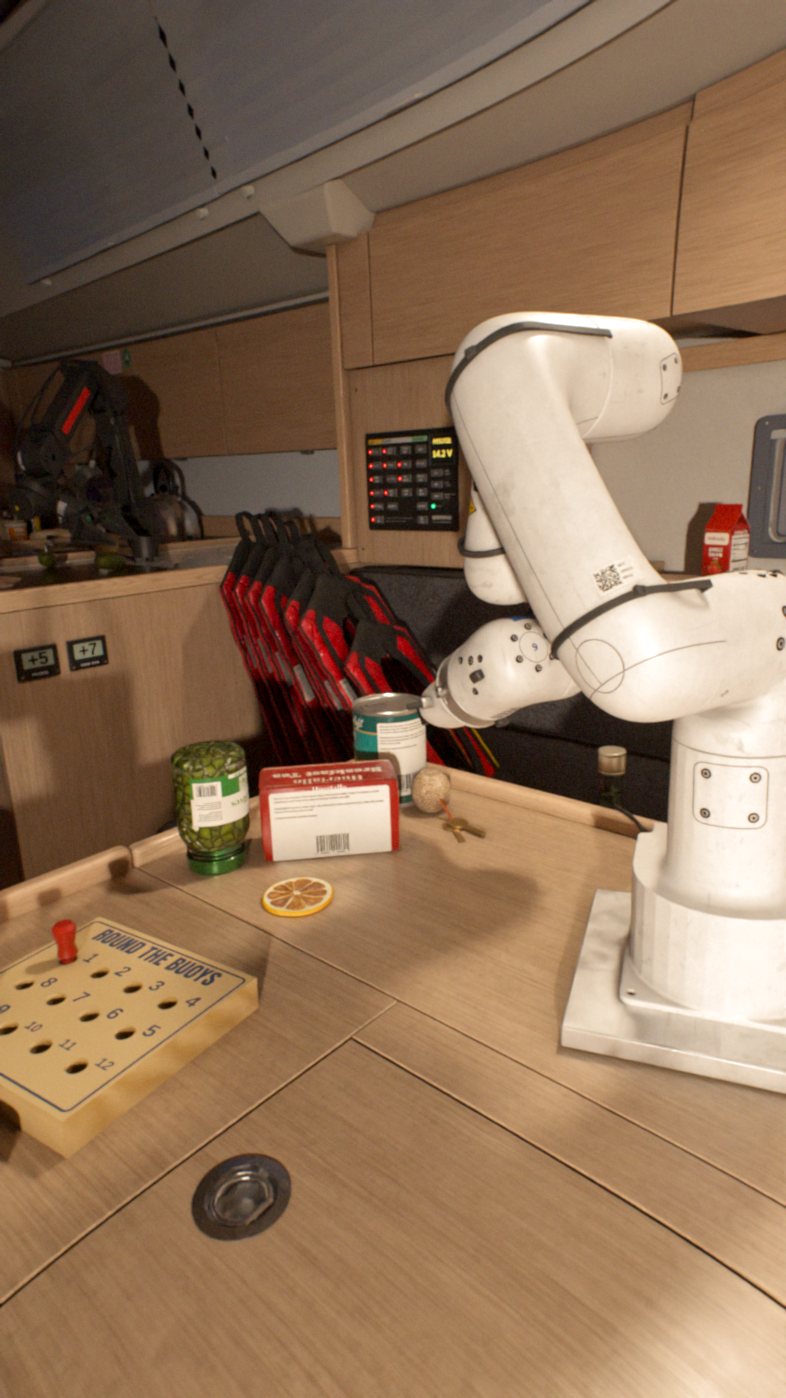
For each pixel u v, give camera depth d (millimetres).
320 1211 448
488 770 1584
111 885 811
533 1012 598
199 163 1775
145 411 2728
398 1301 402
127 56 1749
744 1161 471
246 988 602
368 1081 538
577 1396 367
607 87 1305
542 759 1634
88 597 1488
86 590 1484
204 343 2461
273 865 835
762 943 536
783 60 1225
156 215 1926
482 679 713
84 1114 497
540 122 1391
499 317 526
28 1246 442
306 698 1489
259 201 1745
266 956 679
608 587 464
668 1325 391
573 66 1280
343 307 1803
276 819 831
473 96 1360
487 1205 447
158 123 1789
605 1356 379
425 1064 551
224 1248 431
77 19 1789
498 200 1515
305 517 2454
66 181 2074
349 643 1619
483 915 727
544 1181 461
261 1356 384
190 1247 433
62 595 1453
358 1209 448
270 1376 376
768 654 494
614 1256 419
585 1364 377
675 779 568
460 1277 411
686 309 1343
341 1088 533
